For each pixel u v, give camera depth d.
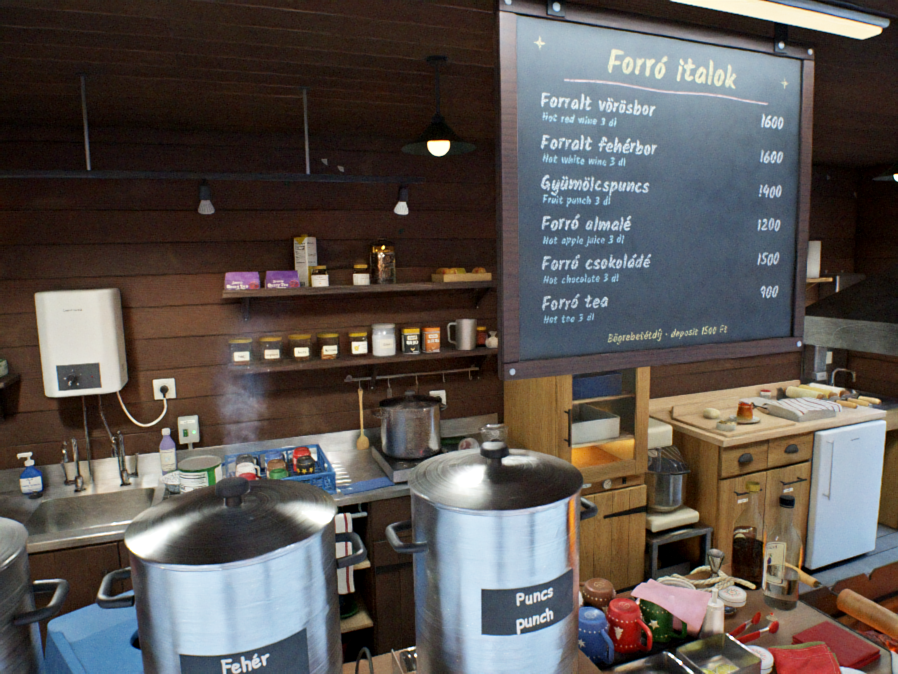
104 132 2.349
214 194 2.522
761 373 3.767
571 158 0.713
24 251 2.296
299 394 2.746
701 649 1.187
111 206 2.388
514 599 0.802
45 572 1.919
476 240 2.971
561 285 0.728
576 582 0.873
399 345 2.891
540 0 0.671
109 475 2.484
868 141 2.955
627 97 0.731
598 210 0.734
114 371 2.279
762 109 0.811
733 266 0.822
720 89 0.781
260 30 1.436
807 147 0.841
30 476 2.312
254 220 2.592
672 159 0.766
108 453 2.486
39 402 2.373
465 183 2.922
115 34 1.419
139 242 2.445
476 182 2.937
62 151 2.304
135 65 1.647
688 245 0.790
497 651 0.812
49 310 2.157
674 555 3.184
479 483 0.843
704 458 3.038
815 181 3.756
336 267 2.741
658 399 3.466
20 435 2.361
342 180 1.985
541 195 0.704
